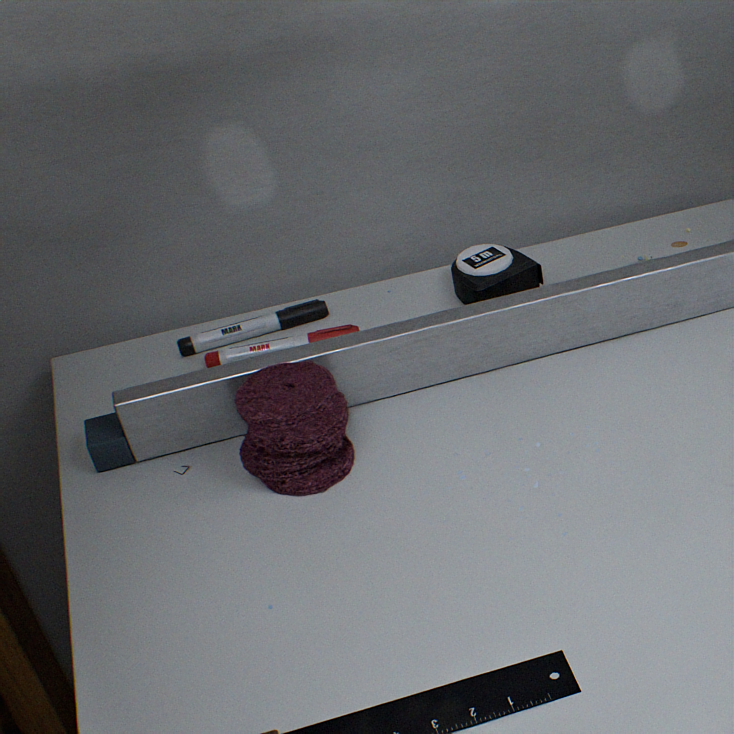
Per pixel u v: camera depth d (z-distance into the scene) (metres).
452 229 1.308
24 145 1.105
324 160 1.215
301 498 1.038
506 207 1.317
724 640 0.908
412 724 0.852
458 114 1.239
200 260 1.224
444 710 0.861
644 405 1.118
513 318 1.137
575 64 1.256
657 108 1.318
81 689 0.892
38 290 1.181
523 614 0.933
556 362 1.170
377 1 1.149
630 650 0.903
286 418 0.995
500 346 1.149
